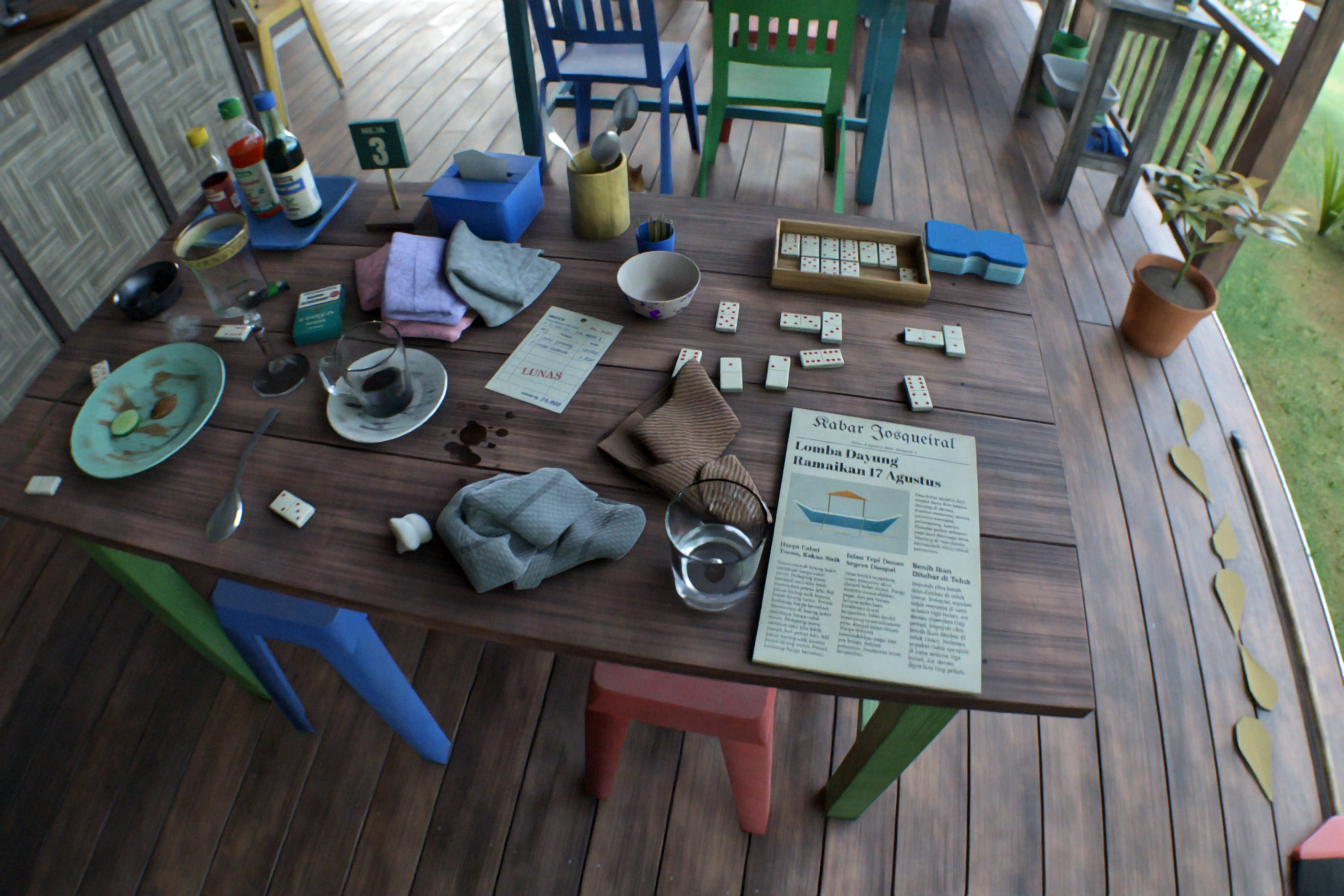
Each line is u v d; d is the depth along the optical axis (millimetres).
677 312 867
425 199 1040
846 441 765
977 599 651
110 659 1328
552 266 937
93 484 722
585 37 1901
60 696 1262
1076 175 2591
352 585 658
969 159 2611
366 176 2508
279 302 918
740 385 810
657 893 1125
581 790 1233
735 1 1649
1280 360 1970
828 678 612
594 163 977
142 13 1695
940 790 1232
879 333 880
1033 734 1291
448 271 833
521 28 2061
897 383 828
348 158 2603
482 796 1218
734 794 1065
